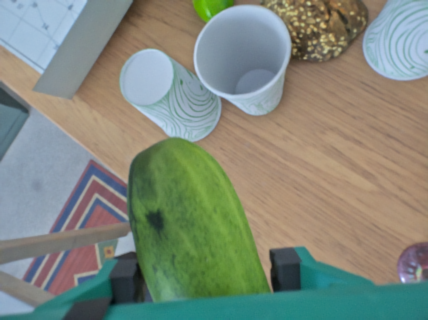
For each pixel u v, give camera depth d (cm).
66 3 45.4
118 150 40.3
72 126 42.7
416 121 31.4
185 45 39.4
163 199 10.9
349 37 32.8
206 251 10.6
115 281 11.5
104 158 40.7
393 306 7.3
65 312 8.0
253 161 35.4
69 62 33.5
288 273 11.6
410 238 30.3
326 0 31.5
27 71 46.0
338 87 33.8
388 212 31.1
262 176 34.9
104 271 11.9
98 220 130.5
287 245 33.3
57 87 34.4
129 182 11.9
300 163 34.0
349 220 32.0
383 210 31.3
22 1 47.8
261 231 34.2
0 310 44.3
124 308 8.0
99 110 41.8
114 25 37.9
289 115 34.9
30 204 141.4
